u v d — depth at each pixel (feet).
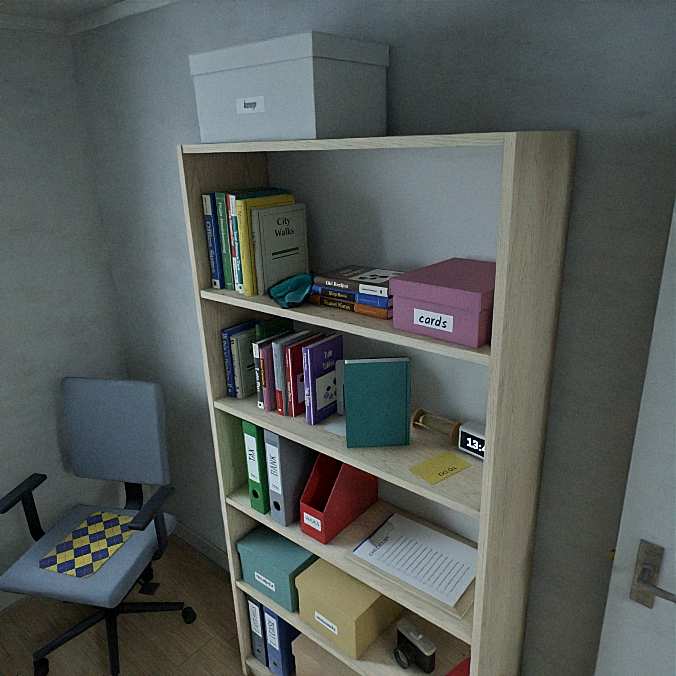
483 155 3.895
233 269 4.843
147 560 6.539
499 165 3.842
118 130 6.811
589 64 3.342
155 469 7.037
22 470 7.505
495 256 4.052
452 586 4.408
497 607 4.087
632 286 3.538
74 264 7.513
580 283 3.743
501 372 3.233
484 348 3.353
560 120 3.535
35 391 7.436
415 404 4.943
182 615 7.314
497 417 3.325
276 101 3.812
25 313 7.145
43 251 7.170
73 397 7.033
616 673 3.913
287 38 3.583
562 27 3.379
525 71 3.587
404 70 4.132
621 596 3.721
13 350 7.118
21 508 7.595
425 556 4.734
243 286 4.747
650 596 3.564
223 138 4.249
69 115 7.095
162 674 6.614
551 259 3.530
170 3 5.537
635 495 3.463
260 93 3.882
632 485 3.458
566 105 3.488
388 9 4.077
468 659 4.938
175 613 7.474
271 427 4.838
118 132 6.824
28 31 6.559
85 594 5.990
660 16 3.056
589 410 3.953
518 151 2.822
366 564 4.692
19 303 7.065
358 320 3.960
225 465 5.618
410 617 5.535
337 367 4.833
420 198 4.318
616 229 3.504
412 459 4.233
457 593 4.338
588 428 3.996
